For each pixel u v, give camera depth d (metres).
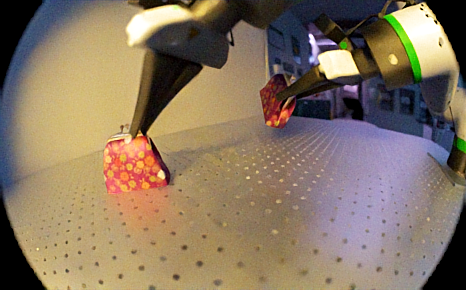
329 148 0.368
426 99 0.101
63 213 0.112
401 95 2.295
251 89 1.001
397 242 0.065
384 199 0.137
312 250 0.106
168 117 0.640
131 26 0.075
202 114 0.768
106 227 0.124
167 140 0.533
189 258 0.109
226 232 0.143
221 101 0.840
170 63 0.125
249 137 0.516
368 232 0.100
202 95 0.746
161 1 0.095
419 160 0.195
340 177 0.223
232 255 0.114
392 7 0.698
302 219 0.150
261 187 0.225
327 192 0.190
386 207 0.121
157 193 0.212
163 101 0.177
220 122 0.861
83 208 0.142
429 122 0.746
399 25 0.052
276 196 0.200
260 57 1.016
